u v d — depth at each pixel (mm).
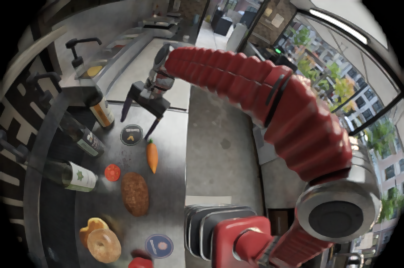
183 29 1175
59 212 173
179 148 453
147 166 386
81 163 296
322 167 72
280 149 104
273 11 1205
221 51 131
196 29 1316
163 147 435
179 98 549
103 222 232
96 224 207
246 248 323
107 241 168
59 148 265
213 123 1723
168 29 800
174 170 410
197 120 1660
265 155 1469
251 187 1453
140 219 301
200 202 1053
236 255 359
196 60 157
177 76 193
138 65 582
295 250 117
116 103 447
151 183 366
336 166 58
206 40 3474
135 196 266
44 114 200
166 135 460
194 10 1415
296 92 71
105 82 397
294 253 122
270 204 1207
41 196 144
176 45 810
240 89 116
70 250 121
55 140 266
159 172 391
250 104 110
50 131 246
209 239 494
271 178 1294
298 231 109
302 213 87
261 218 483
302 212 86
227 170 1461
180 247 294
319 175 74
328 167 65
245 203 1329
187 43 904
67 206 204
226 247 374
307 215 81
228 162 1516
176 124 495
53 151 247
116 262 192
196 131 1575
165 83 273
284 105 82
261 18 1437
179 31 1091
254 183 1492
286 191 1037
